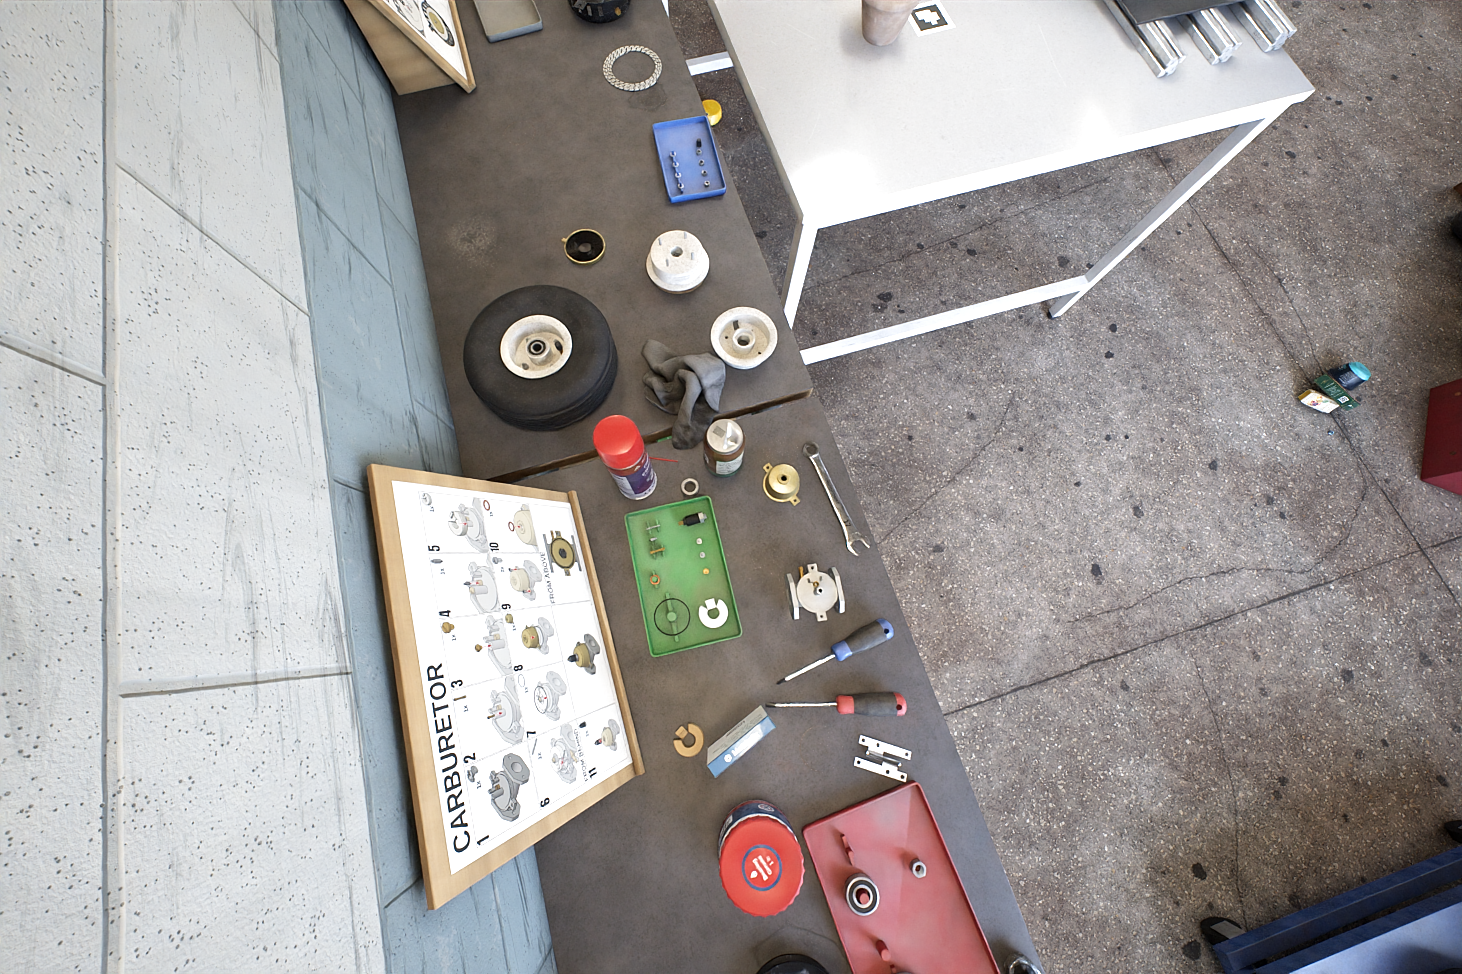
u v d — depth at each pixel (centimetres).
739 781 76.9
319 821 40.1
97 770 27.4
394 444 68.8
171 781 30.7
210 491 39.1
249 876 33.6
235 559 39.5
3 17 34.1
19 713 25.1
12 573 26.3
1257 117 119.6
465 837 51.8
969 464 183.2
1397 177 217.7
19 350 29.5
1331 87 230.8
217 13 57.8
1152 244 208.2
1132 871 150.5
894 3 107.5
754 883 66.0
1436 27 240.9
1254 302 201.3
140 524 33.3
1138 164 218.8
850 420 187.4
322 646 45.7
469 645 60.2
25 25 35.5
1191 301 201.2
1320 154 220.7
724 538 86.5
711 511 86.9
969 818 75.7
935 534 176.5
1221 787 156.4
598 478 89.1
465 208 103.9
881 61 116.5
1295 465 183.7
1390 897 137.5
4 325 29.1
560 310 88.8
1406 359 195.0
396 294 83.6
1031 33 119.0
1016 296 176.1
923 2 121.4
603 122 109.9
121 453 33.4
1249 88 114.9
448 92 111.9
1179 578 173.0
